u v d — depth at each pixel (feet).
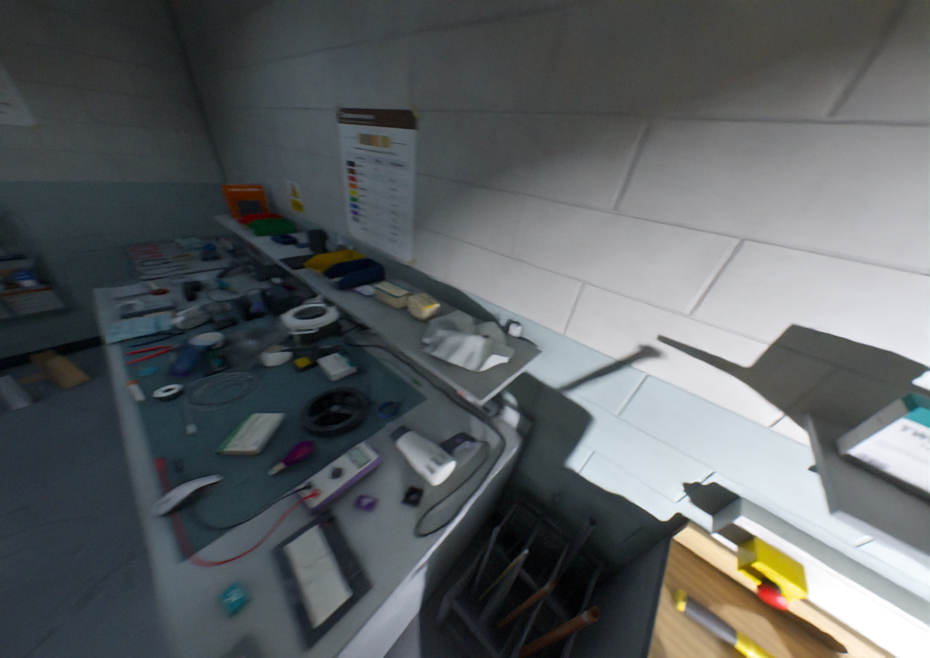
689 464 2.069
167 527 2.000
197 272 5.489
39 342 5.873
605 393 2.302
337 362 3.509
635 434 2.262
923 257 1.148
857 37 1.070
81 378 5.580
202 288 4.927
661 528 2.424
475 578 3.576
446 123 2.347
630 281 1.881
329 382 3.341
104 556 3.460
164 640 2.953
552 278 2.236
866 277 1.257
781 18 1.159
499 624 3.209
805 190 1.278
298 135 3.928
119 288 4.634
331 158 3.612
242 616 1.674
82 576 3.293
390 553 2.007
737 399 1.733
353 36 2.652
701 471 2.031
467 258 2.737
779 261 1.410
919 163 1.081
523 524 3.816
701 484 2.065
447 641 3.156
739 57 1.263
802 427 1.583
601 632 2.452
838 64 1.115
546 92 1.798
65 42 4.616
